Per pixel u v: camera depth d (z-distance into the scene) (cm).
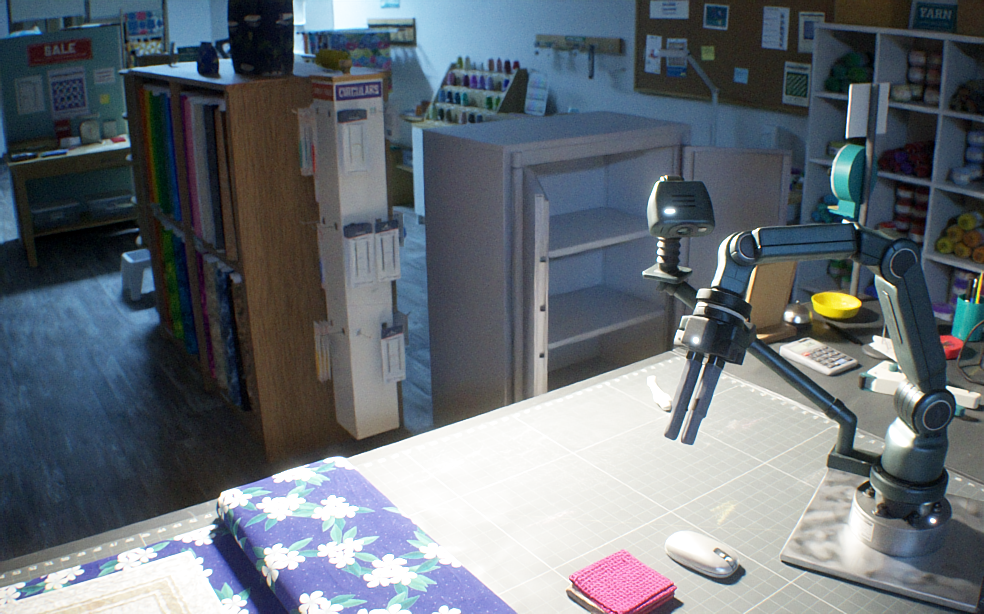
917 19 324.9
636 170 345.3
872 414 153.7
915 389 107.6
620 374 172.9
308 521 114.0
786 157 311.8
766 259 98.6
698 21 449.9
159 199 383.4
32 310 476.3
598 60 522.7
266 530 111.9
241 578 109.2
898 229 367.1
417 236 625.0
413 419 352.7
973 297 184.8
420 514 125.3
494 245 284.7
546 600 106.4
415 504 127.9
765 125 426.8
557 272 360.1
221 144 292.9
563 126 311.4
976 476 130.7
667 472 136.4
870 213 359.6
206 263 338.3
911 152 334.6
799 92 407.9
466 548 117.3
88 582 105.1
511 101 577.5
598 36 517.9
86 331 444.5
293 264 301.1
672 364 177.3
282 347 307.1
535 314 247.3
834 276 402.0
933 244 338.4
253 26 293.1
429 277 323.9
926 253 335.9
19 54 575.4
